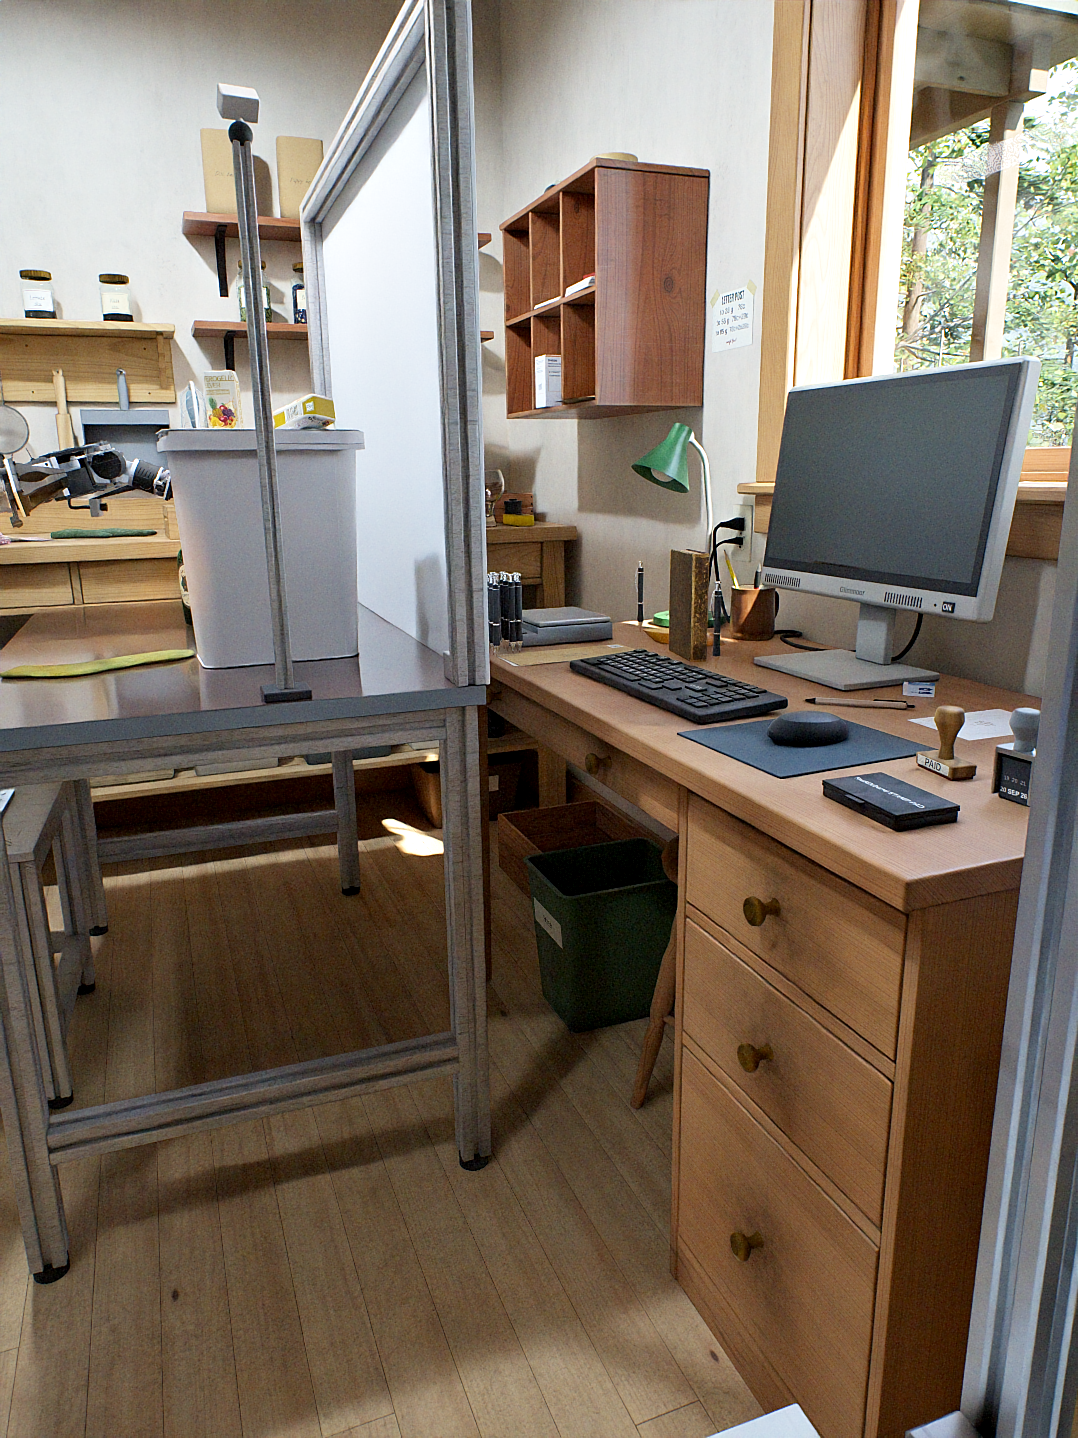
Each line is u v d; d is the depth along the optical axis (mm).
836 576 1539
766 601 1809
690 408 2173
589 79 2454
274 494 1219
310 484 1461
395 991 2064
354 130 1583
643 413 2368
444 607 1508
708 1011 1152
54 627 1909
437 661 1510
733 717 1252
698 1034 1181
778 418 1852
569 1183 1502
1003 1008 859
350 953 2229
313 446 1438
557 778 2931
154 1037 1908
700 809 1119
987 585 1277
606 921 1839
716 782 1023
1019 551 1371
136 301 2767
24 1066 1253
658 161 2189
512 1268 1343
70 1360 1214
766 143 1826
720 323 2026
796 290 1784
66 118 2612
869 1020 876
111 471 1948
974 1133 883
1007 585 1418
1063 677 217
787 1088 1012
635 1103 1668
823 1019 942
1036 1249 241
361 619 1952
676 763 1098
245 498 1430
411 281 1497
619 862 2057
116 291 2744
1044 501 1294
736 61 1885
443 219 1186
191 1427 1126
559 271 2308
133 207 2713
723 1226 1173
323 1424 1127
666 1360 1201
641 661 1527
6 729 1147
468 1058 1480
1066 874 227
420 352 1489
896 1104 854
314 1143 1600
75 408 2772
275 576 1246
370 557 2023
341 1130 1630
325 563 1502
